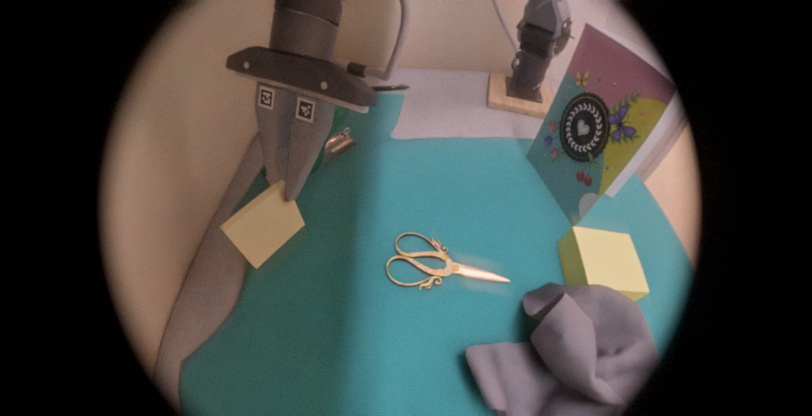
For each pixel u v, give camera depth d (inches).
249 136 16.96
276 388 8.58
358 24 21.95
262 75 8.49
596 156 11.34
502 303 10.84
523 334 10.04
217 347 9.25
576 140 12.45
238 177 15.02
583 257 10.51
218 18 12.32
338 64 8.19
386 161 16.12
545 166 15.10
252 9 15.66
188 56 10.61
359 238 12.60
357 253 12.10
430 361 9.40
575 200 12.99
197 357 8.94
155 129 9.25
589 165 11.83
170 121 10.05
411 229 13.03
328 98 8.71
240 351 9.24
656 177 70.37
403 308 10.61
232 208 13.59
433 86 22.53
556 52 17.51
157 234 9.59
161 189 9.79
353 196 14.26
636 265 10.28
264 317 10.09
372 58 24.39
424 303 10.76
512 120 19.68
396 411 8.35
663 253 12.43
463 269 11.56
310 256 11.91
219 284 10.95
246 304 10.36
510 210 14.00
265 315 10.14
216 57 12.74
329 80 7.88
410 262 11.71
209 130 12.81
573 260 11.12
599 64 10.31
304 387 8.67
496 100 20.39
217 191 13.75
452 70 24.80
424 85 22.58
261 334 9.69
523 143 17.80
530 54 18.41
